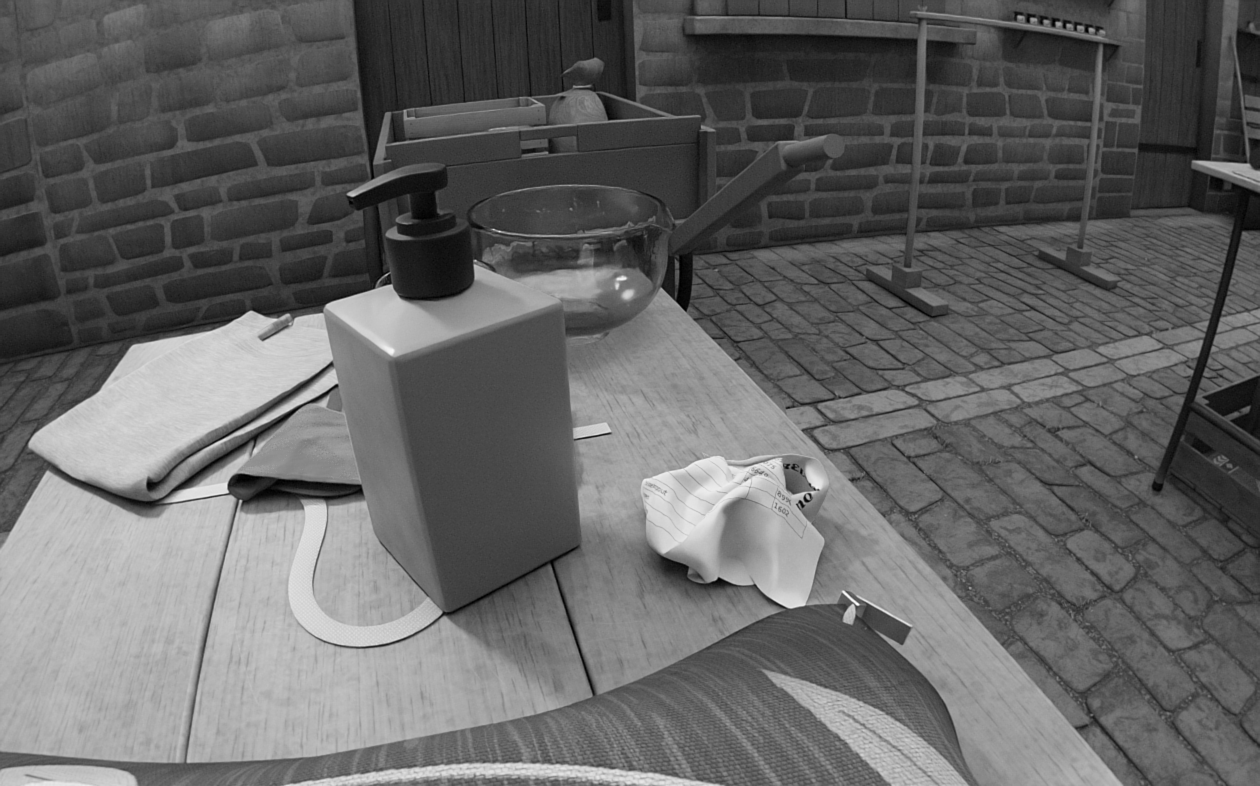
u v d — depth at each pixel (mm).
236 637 299
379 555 354
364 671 285
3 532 1430
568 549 351
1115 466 1553
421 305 288
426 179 277
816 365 2105
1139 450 1599
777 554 319
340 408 489
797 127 2944
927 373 2030
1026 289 2615
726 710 176
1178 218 3710
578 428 456
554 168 1548
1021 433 1725
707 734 164
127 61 2139
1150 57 3434
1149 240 3253
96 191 2287
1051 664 1064
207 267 2536
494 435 300
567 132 1523
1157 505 1399
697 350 554
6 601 302
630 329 594
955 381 1980
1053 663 1065
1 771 157
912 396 1926
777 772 151
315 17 2293
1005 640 1131
